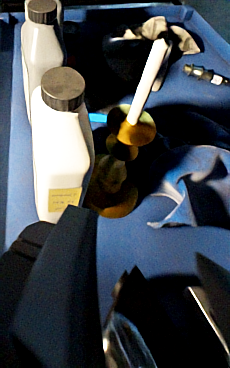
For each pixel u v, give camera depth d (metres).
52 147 0.230
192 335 0.284
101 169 0.332
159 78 0.507
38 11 0.325
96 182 0.354
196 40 0.609
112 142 0.293
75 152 0.229
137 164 0.387
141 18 0.691
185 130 0.427
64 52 0.345
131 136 0.254
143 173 0.376
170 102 0.473
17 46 0.623
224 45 0.554
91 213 0.053
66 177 0.235
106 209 0.331
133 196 0.341
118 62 0.552
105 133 0.432
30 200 0.356
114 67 0.544
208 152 0.333
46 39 0.338
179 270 0.304
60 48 0.342
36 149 0.241
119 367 0.214
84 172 0.232
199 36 0.620
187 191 0.310
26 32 0.355
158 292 0.293
